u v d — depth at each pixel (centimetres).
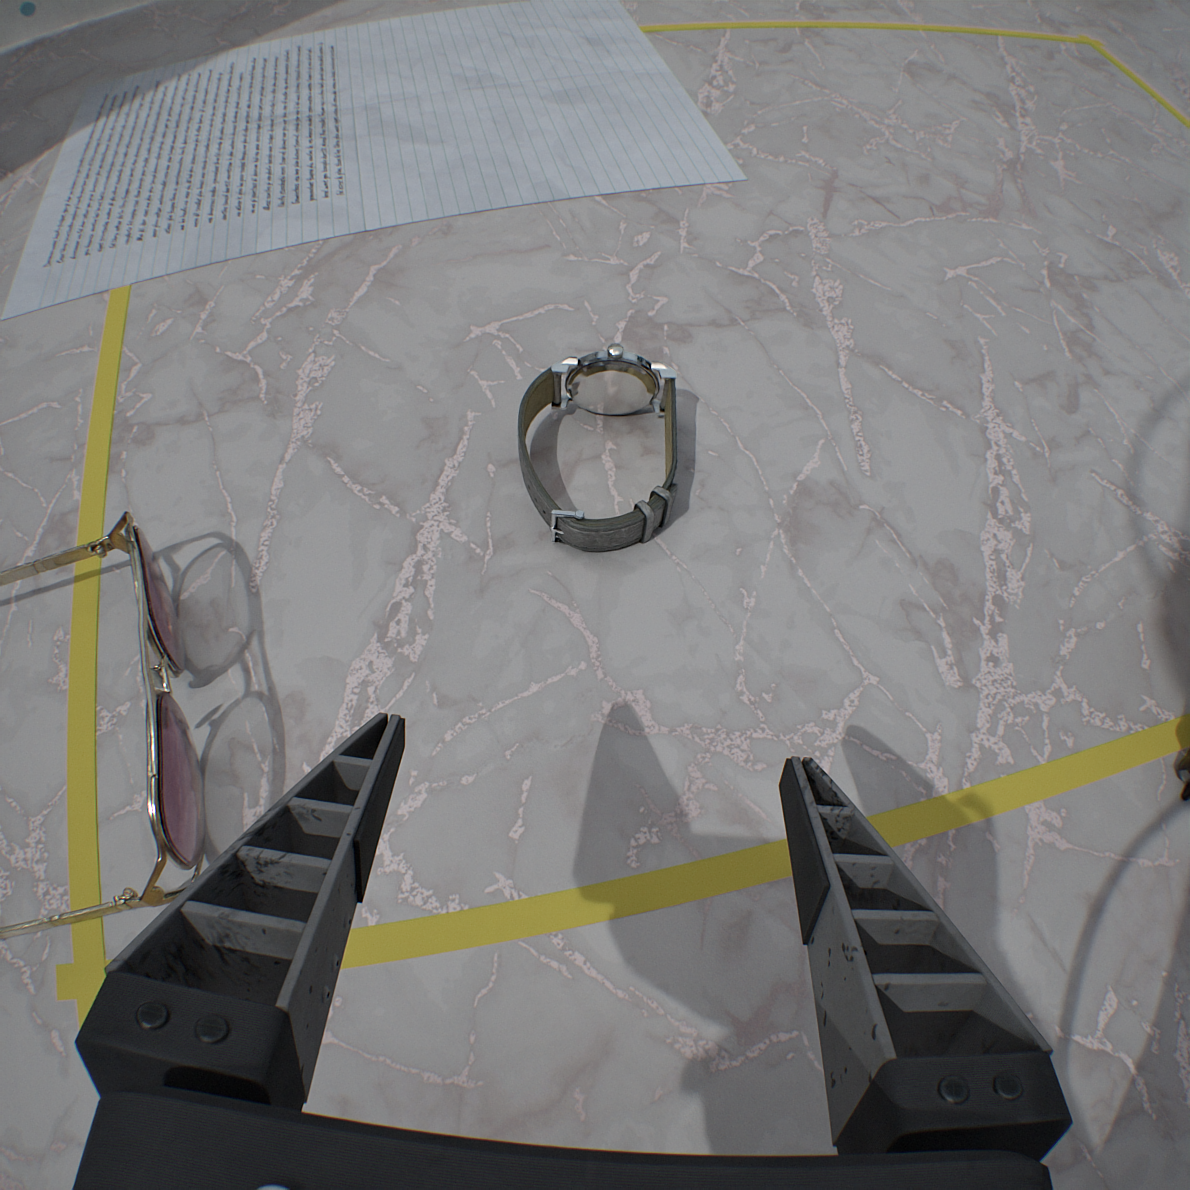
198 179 49.4
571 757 30.1
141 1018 10.1
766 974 26.2
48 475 36.8
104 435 38.0
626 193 47.4
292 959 12.5
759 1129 23.6
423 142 50.6
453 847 28.4
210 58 59.5
